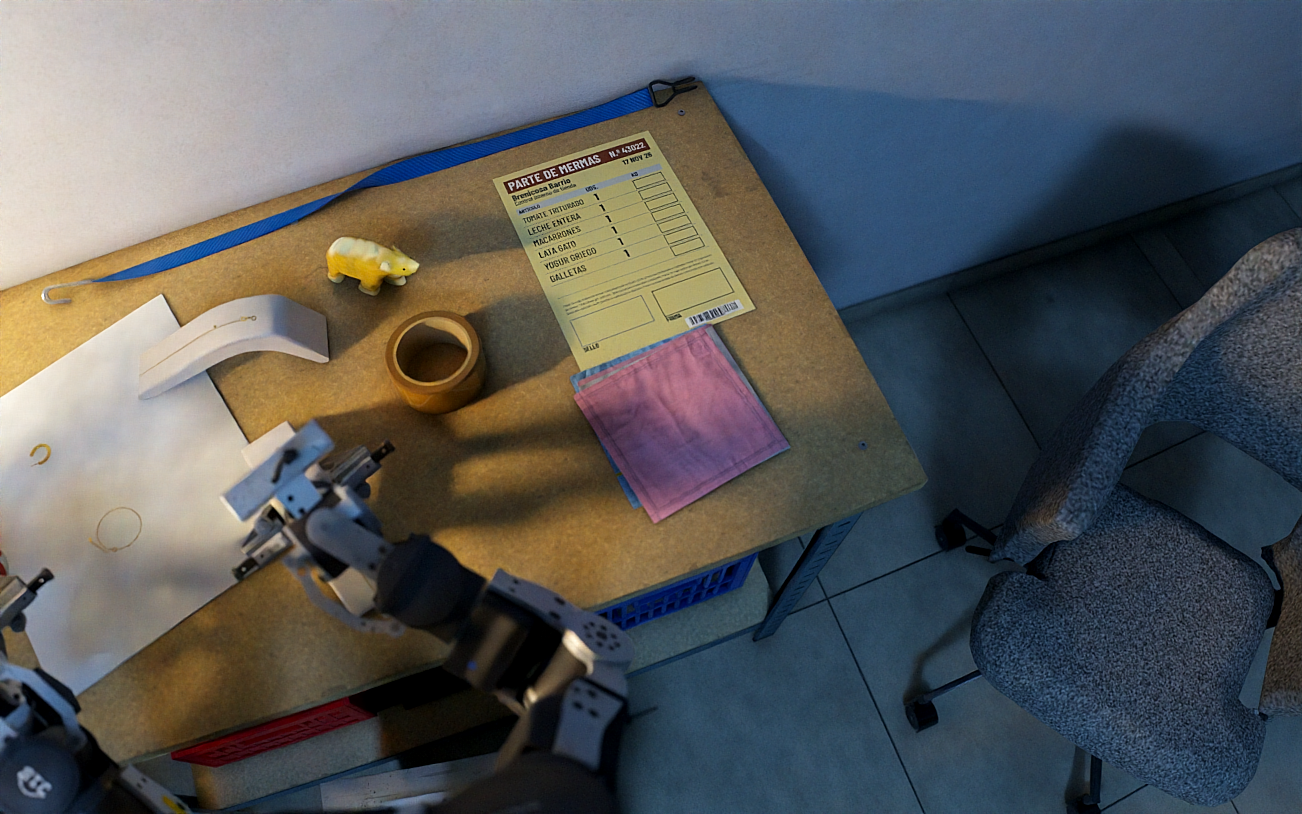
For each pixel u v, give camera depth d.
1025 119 1.518
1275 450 1.167
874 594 1.704
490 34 0.967
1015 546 1.258
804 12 1.108
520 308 0.978
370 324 0.966
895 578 1.720
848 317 1.956
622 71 1.093
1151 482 1.820
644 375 0.937
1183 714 1.135
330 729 1.394
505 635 0.622
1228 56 1.567
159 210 0.994
